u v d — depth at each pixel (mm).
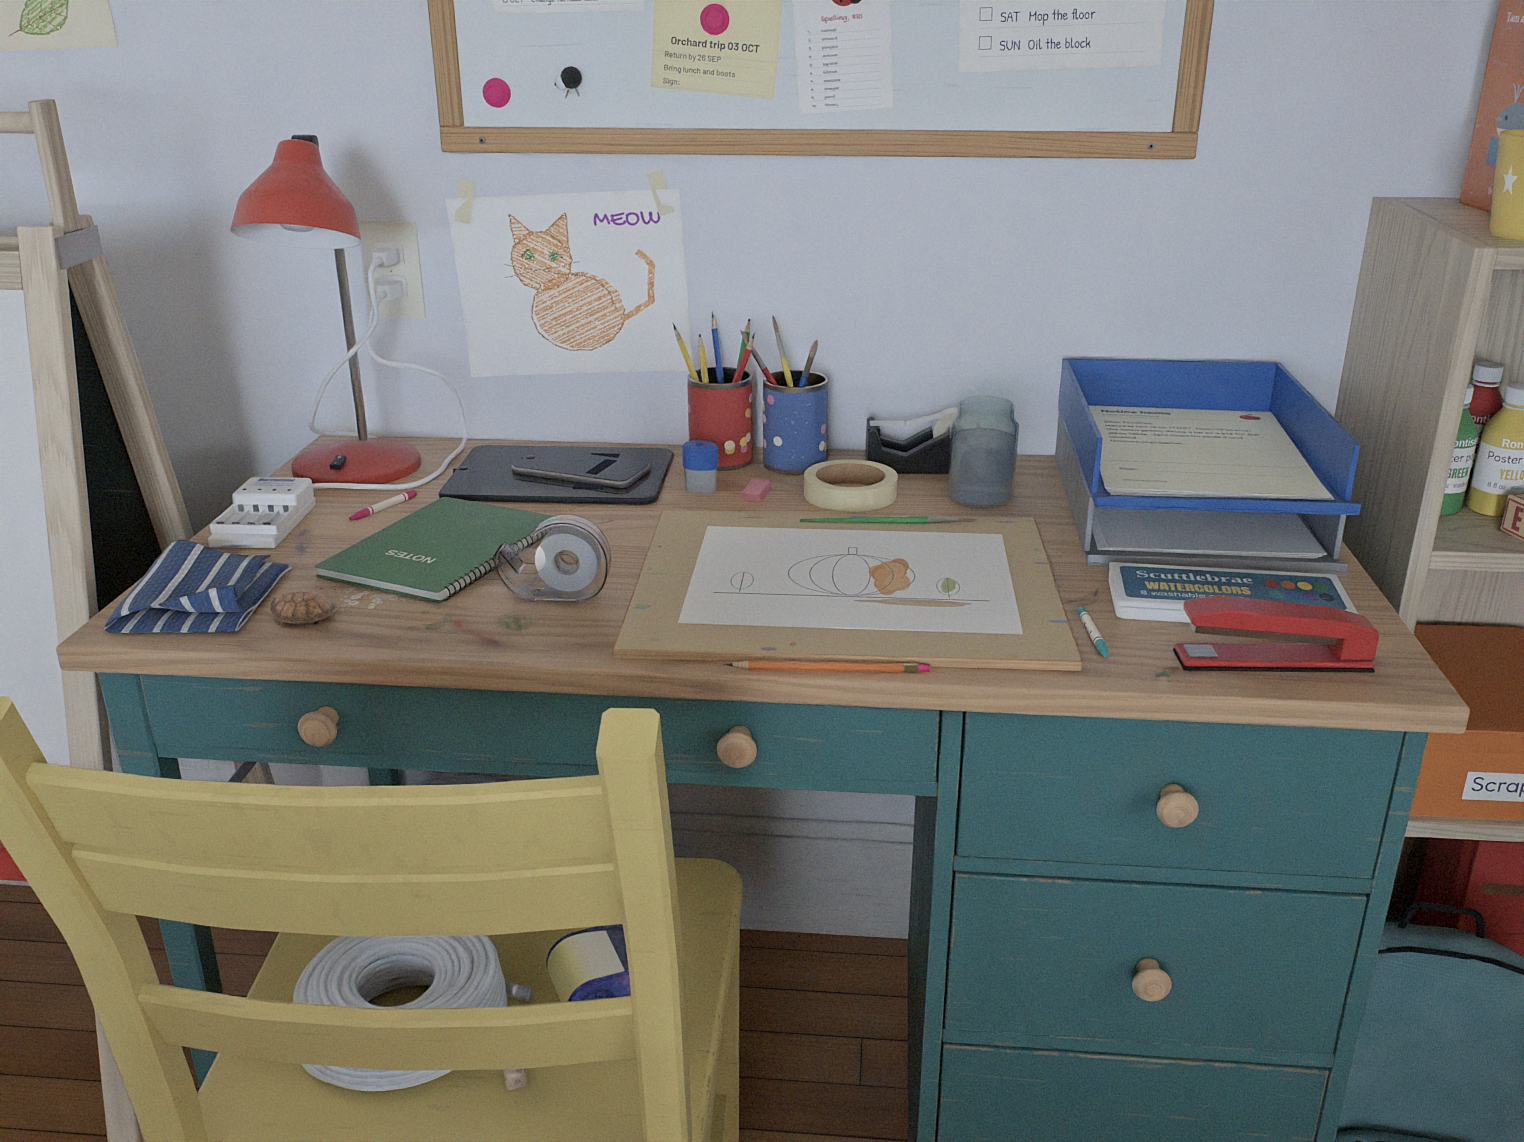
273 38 1550
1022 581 1294
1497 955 1394
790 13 1475
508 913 840
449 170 1591
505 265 1630
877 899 1939
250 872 817
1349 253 1532
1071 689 1120
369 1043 913
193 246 1659
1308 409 1449
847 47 1483
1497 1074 1415
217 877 821
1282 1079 1283
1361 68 1454
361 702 1209
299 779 1970
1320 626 1131
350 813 767
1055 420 1644
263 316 1687
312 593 1237
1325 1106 1293
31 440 1331
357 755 1240
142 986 927
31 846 813
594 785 774
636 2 1485
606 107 1534
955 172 1538
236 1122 1063
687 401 1679
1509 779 1465
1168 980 1215
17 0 1558
